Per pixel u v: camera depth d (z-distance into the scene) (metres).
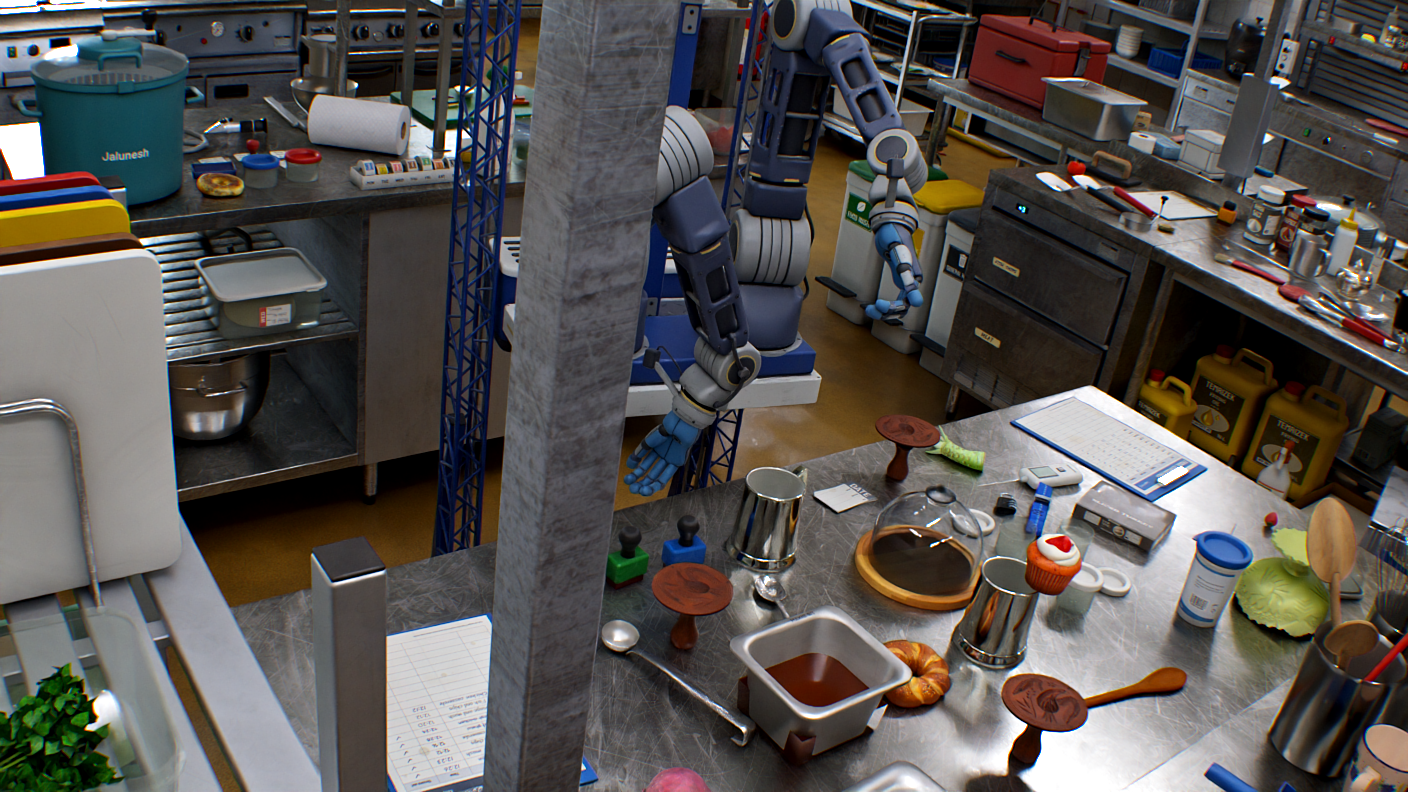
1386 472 3.724
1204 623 1.783
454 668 1.483
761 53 6.910
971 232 4.201
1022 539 1.944
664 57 0.584
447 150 3.107
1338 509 1.454
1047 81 4.369
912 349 4.605
